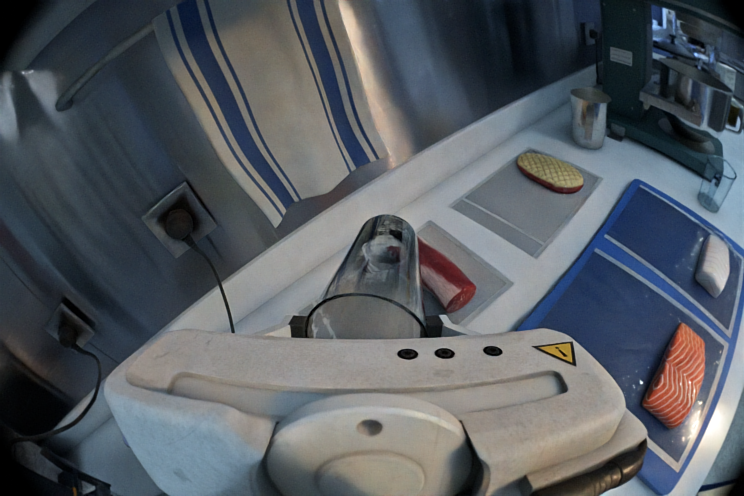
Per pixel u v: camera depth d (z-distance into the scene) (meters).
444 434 0.064
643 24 0.299
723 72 0.369
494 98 0.537
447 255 0.436
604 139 0.524
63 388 0.279
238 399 0.080
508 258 0.399
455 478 0.068
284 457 0.063
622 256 0.317
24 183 0.154
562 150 0.534
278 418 0.071
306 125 0.320
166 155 0.285
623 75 0.437
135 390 0.057
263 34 0.240
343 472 0.062
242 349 0.108
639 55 0.363
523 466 0.059
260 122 0.294
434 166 0.530
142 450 0.053
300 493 0.067
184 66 0.212
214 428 0.053
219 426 0.053
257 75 0.259
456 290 0.345
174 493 0.058
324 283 0.469
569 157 0.512
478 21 0.412
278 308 0.460
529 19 0.464
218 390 0.083
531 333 0.124
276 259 0.446
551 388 0.085
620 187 0.416
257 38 0.239
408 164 0.496
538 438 0.061
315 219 0.457
